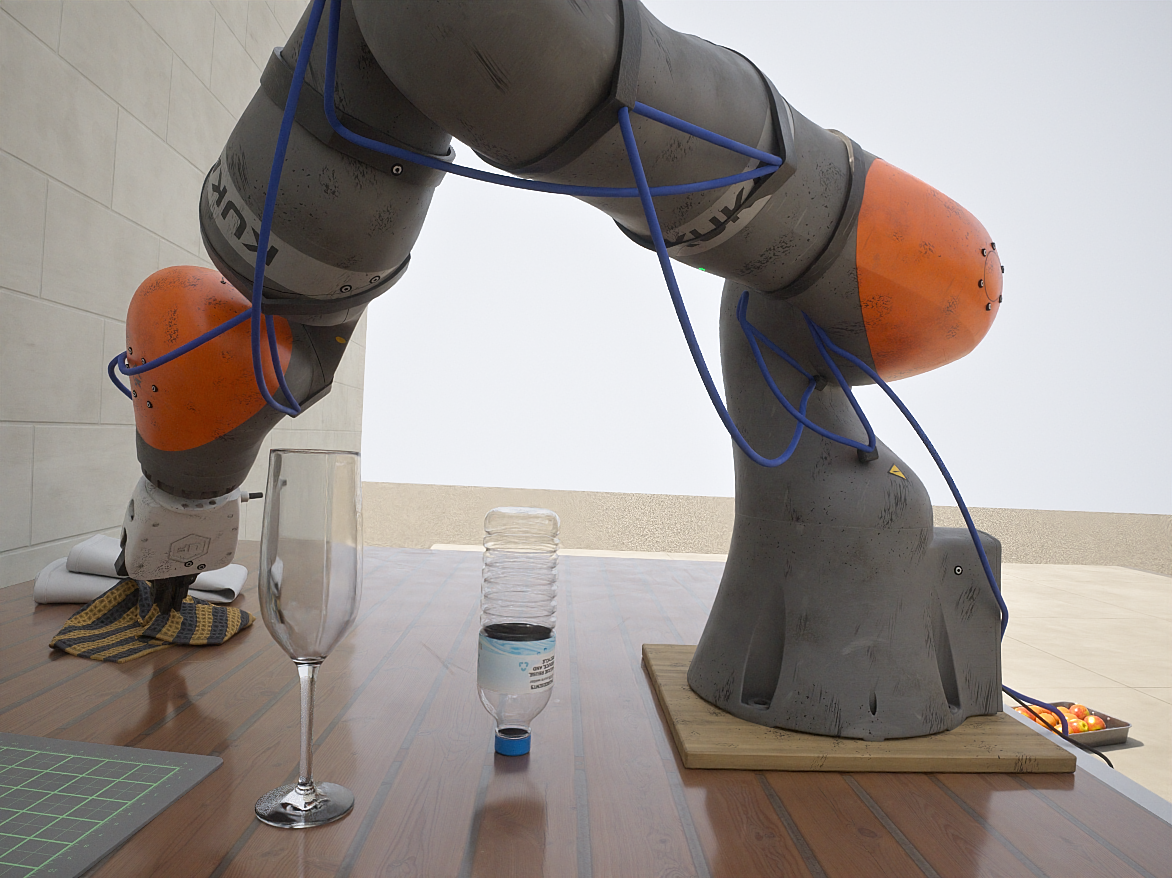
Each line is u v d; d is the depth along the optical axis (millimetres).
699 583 1296
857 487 621
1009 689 696
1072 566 7581
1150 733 2897
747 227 521
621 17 371
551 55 353
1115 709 3181
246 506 2253
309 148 455
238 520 757
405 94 378
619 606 1087
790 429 657
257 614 931
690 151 453
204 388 590
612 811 480
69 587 913
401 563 1348
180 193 1720
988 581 656
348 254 490
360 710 632
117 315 1482
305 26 457
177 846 408
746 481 678
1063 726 681
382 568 1290
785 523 635
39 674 664
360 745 561
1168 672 3776
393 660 777
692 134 416
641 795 504
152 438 633
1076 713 2893
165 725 573
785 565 630
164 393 592
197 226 1821
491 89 359
